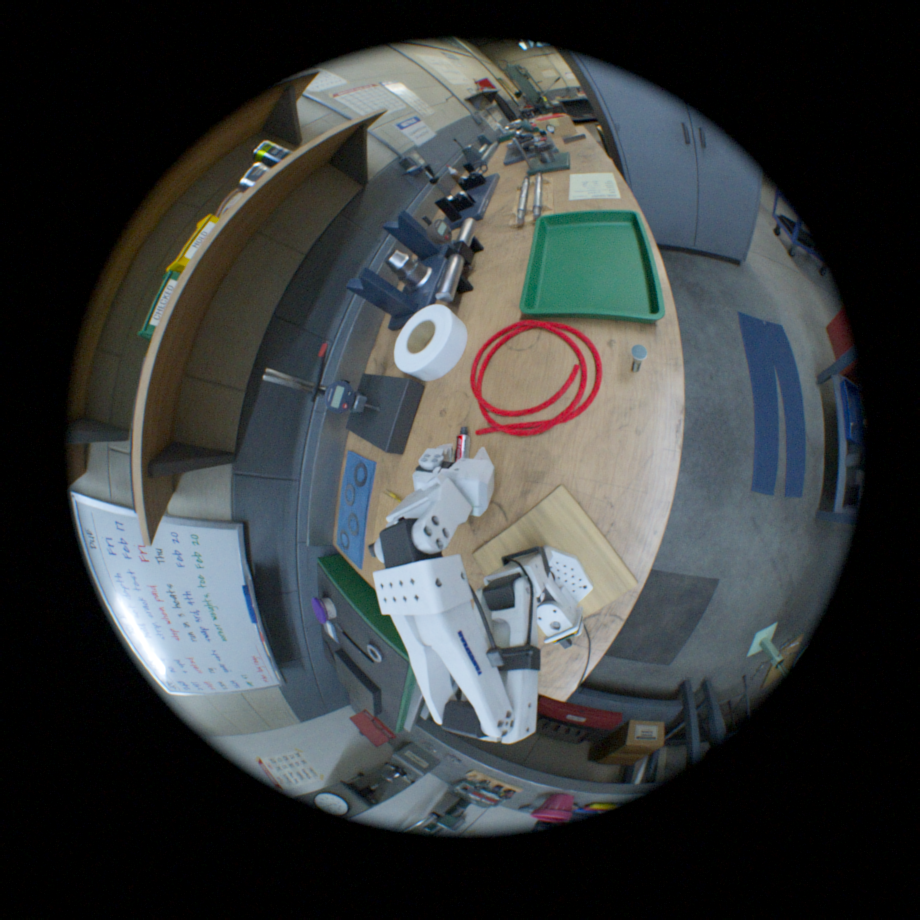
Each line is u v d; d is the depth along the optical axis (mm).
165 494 169
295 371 479
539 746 412
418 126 366
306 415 529
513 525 306
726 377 632
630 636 678
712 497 635
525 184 377
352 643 401
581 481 275
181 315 126
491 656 87
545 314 320
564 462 293
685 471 749
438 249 502
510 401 353
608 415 268
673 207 447
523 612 136
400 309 491
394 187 496
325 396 347
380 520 474
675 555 691
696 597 538
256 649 312
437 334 397
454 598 100
